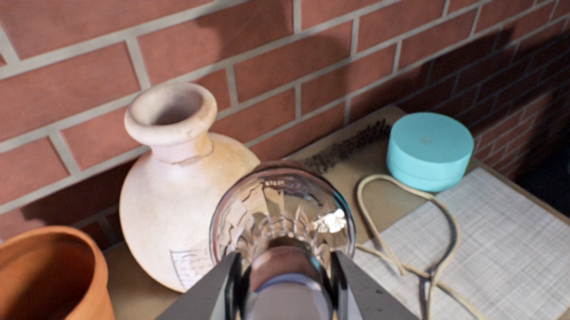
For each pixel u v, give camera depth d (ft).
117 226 1.906
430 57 2.642
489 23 2.833
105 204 1.793
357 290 0.384
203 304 0.357
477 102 3.463
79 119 1.504
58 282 1.609
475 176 2.119
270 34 1.790
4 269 1.451
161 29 1.491
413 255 1.800
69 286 1.636
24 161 1.474
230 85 1.822
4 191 1.494
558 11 3.371
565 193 5.623
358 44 2.164
